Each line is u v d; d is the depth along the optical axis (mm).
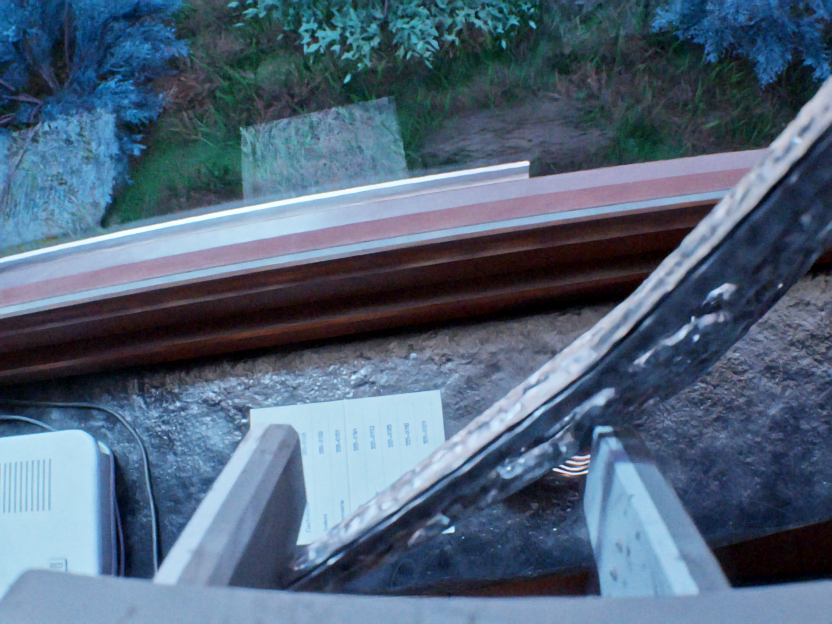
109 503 473
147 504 483
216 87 1773
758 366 469
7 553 440
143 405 511
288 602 61
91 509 446
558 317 500
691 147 1522
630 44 1608
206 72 1745
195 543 87
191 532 89
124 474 493
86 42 1701
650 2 1709
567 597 1104
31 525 445
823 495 431
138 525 478
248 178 1615
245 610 60
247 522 94
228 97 1691
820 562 1065
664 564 80
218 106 1707
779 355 470
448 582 444
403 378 497
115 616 58
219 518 93
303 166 1598
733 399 463
